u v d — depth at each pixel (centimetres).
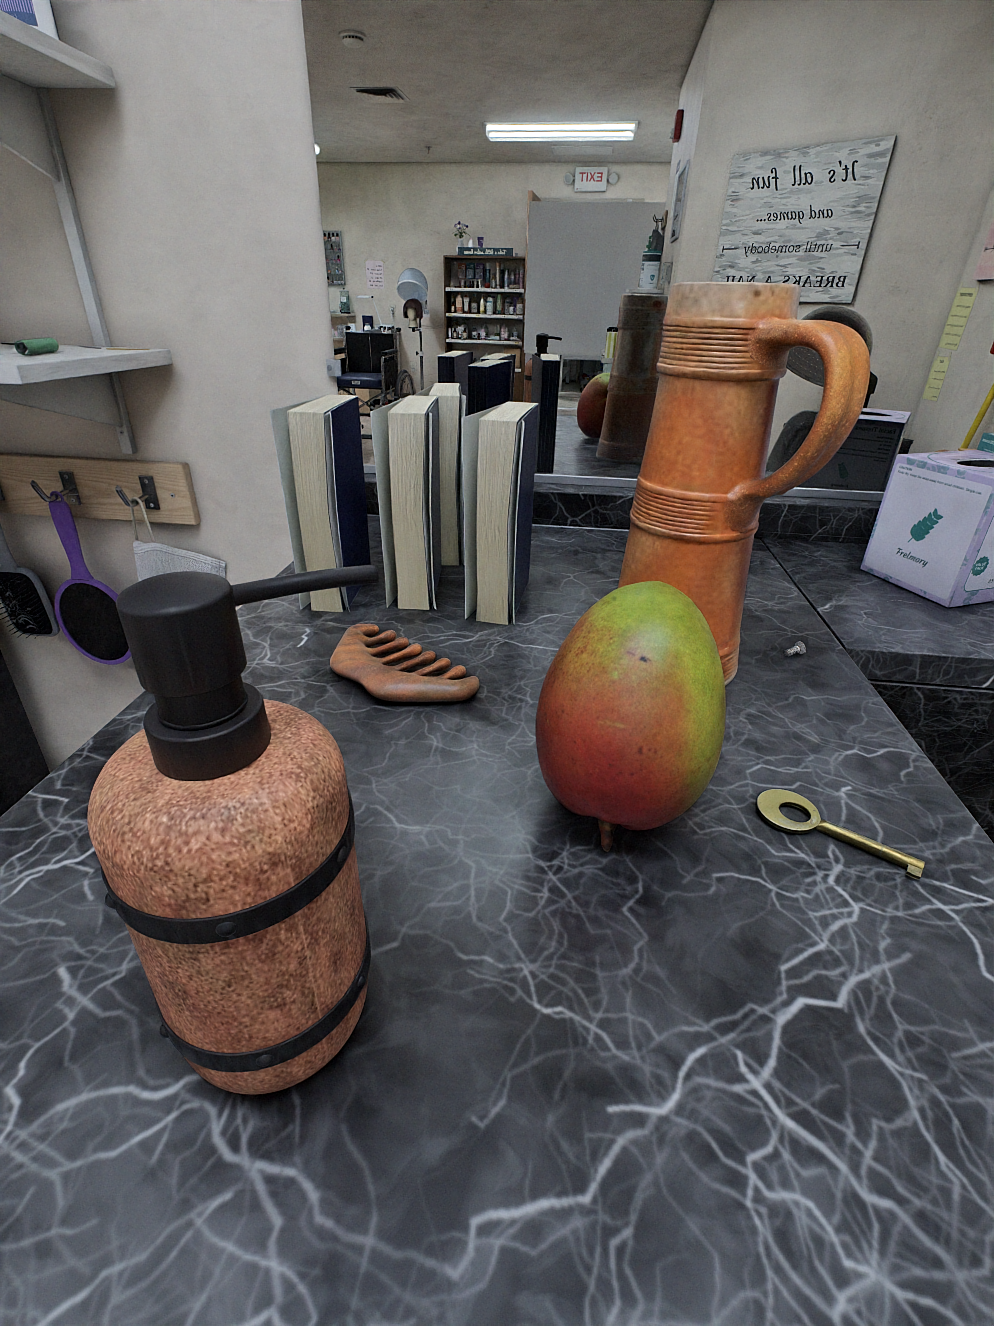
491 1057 24.8
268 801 17.7
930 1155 22.3
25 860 32.9
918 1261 19.9
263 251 78.6
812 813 36.5
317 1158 21.8
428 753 41.4
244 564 99.7
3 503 97.7
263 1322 18.3
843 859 34.2
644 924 30.3
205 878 17.0
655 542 45.1
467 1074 24.3
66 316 85.1
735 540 43.9
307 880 18.9
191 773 17.8
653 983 27.7
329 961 21.3
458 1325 18.4
